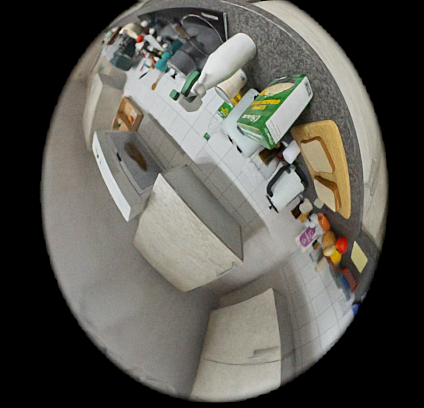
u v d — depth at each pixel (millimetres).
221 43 166
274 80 167
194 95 185
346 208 135
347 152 86
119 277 528
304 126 189
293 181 415
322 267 390
